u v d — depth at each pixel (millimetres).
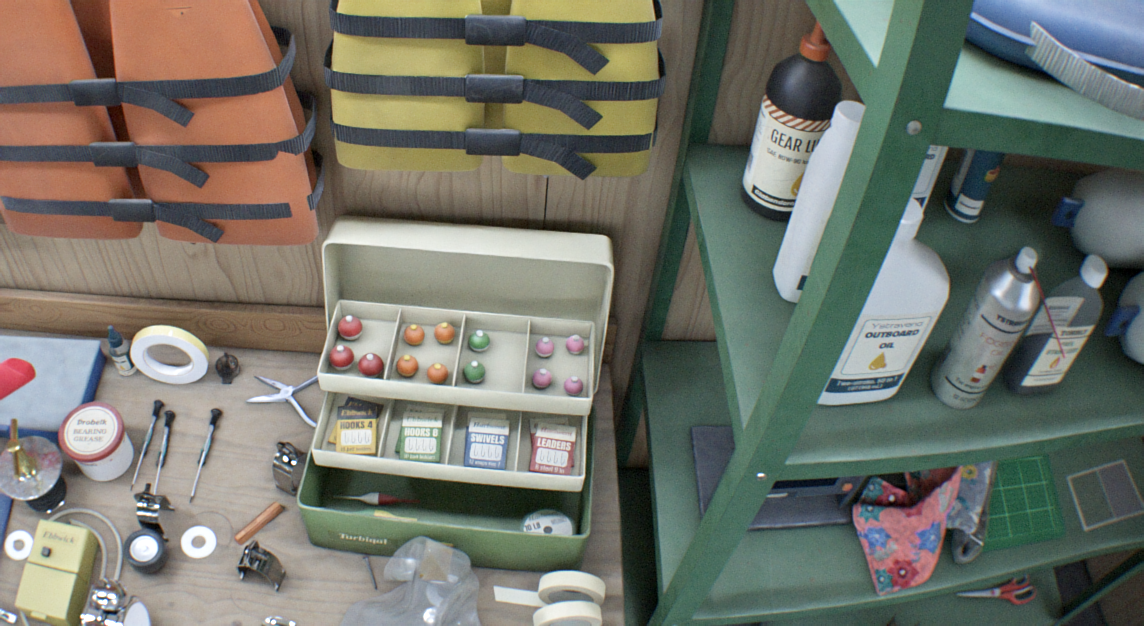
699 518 1059
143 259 1243
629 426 1454
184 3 822
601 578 1041
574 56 854
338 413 1079
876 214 490
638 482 1524
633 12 828
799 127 834
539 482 996
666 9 918
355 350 1085
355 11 847
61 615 930
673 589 916
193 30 842
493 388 1039
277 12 948
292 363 1314
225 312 1276
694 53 954
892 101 436
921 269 619
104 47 950
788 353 609
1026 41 449
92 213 1020
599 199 1114
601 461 1178
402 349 1086
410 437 1052
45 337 1346
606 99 895
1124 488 985
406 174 1104
